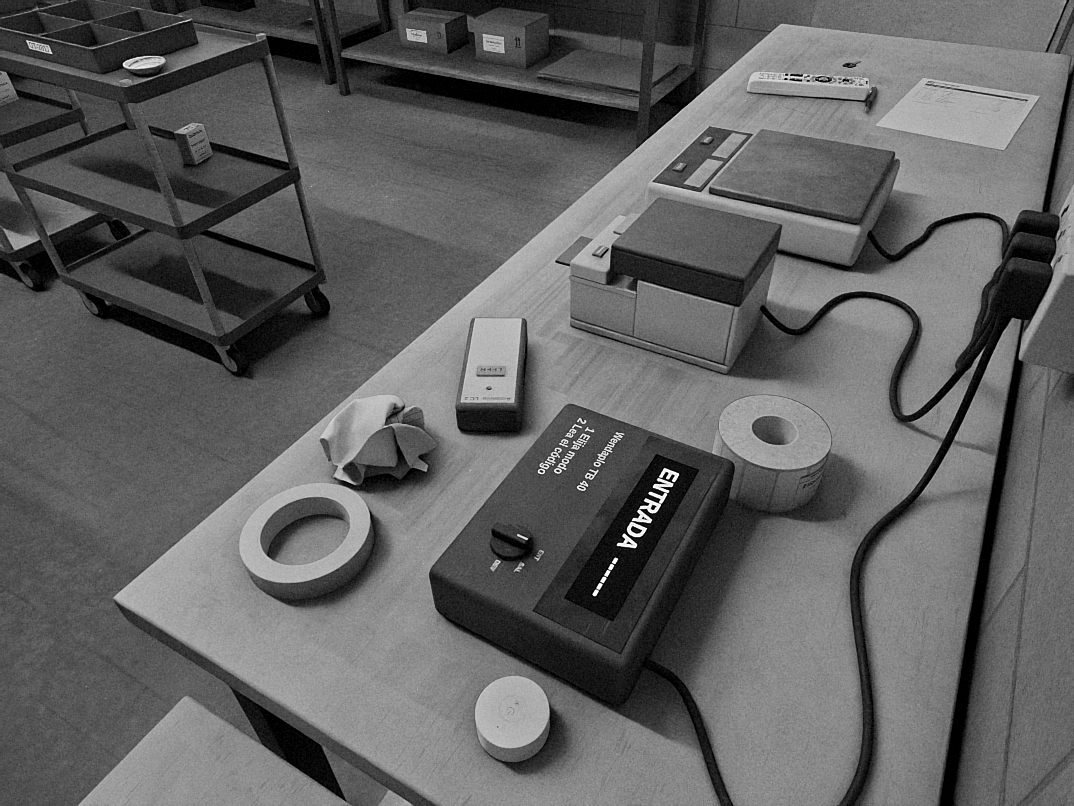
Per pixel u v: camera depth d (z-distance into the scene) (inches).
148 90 69.75
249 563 24.50
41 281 105.52
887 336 34.74
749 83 58.58
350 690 22.13
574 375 33.02
